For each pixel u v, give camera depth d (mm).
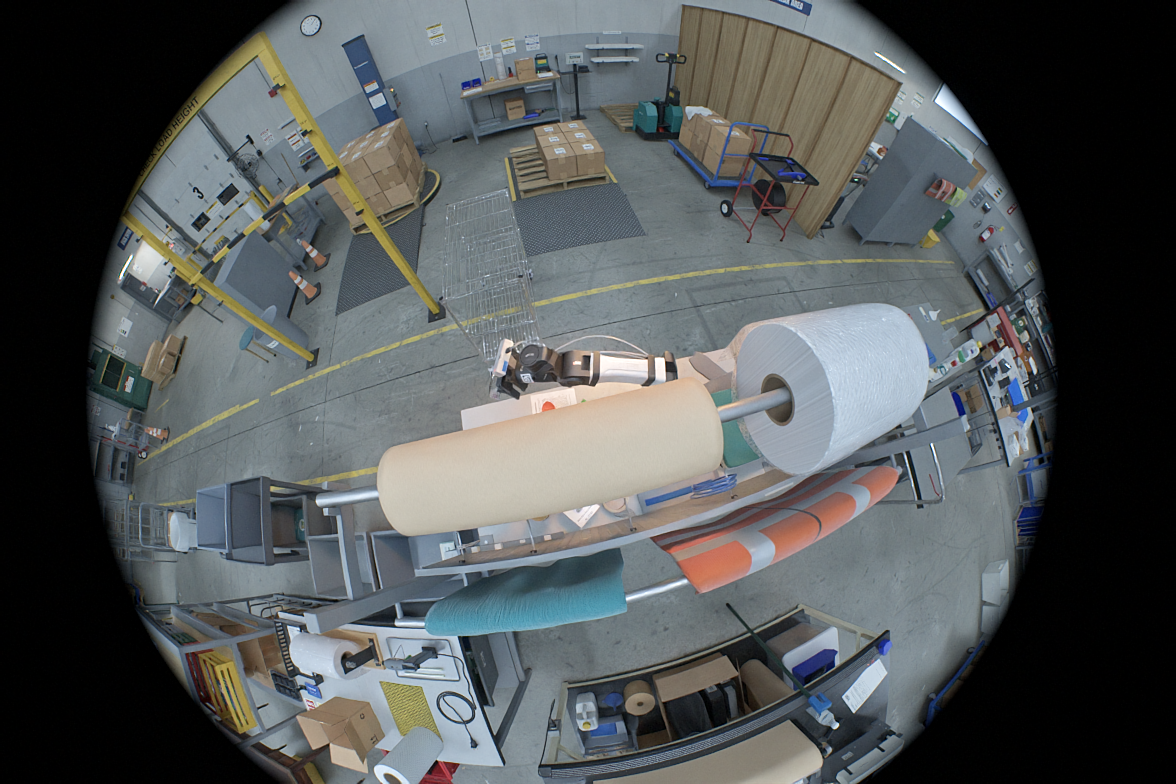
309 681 762
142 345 2891
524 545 808
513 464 346
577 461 345
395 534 1386
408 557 1520
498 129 3564
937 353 1125
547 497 350
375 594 391
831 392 297
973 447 1395
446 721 747
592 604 420
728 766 526
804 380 346
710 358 1209
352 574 363
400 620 426
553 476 344
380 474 352
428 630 410
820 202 2246
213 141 1634
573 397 1192
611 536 622
